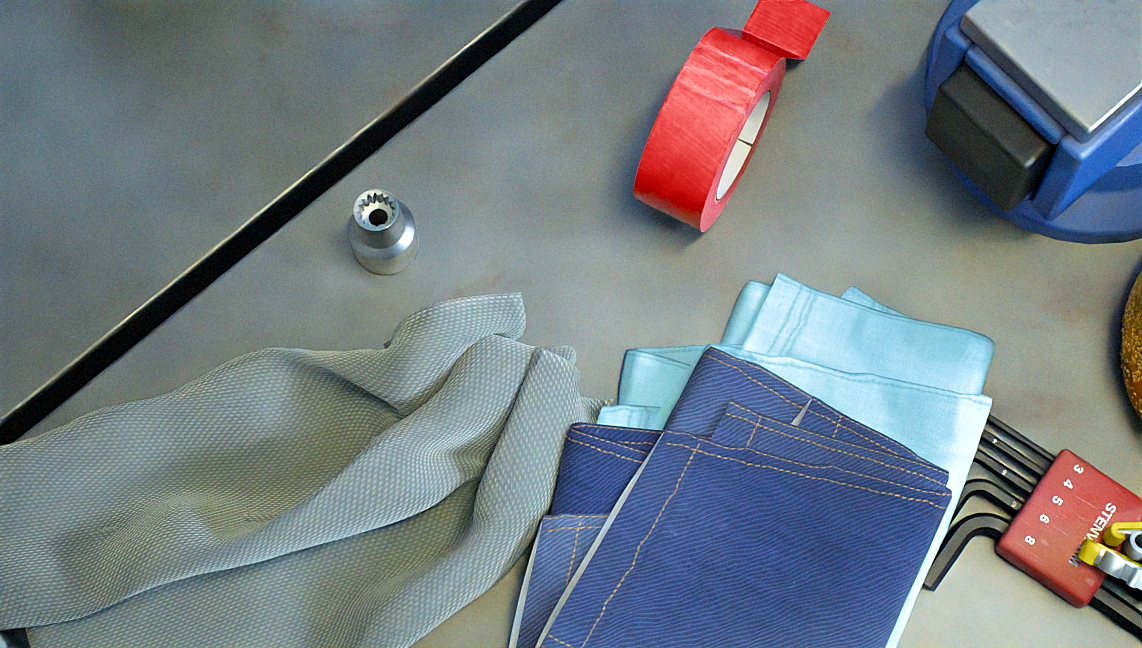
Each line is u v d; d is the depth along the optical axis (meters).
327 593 0.932
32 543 0.932
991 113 0.894
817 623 0.891
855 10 1.019
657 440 0.920
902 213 0.985
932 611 0.925
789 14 1.018
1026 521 0.920
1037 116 0.882
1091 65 0.873
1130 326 0.935
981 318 0.967
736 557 0.904
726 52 0.926
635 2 1.023
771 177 0.992
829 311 0.962
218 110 1.066
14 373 1.025
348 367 0.929
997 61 0.886
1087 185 0.933
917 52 1.011
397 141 1.004
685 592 0.904
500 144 1.002
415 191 0.995
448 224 0.989
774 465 0.915
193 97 1.069
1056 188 0.910
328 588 0.932
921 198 0.987
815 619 0.892
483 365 0.916
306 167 1.055
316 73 1.071
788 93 1.006
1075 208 0.965
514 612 0.930
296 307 0.978
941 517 0.900
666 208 0.943
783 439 0.922
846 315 0.961
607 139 1.001
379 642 0.905
